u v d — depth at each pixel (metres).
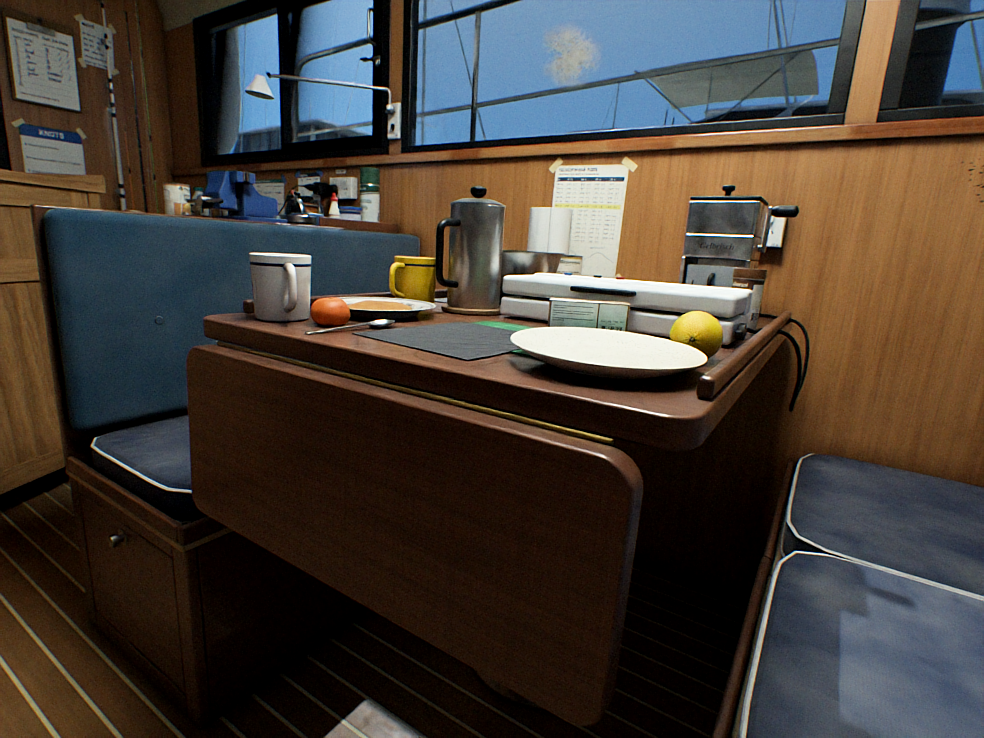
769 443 1.278
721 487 1.357
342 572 0.580
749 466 1.311
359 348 0.578
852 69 1.074
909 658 0.571
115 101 2.304
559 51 1.408
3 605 1.183
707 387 0.439
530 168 1.510
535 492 0.428
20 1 1.994
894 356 1.115
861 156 1.092
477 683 1.046
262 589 0.970
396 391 0.532
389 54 1.717
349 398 0.538
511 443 0.435
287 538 0.630
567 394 0.438
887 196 1.079
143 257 1.065
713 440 1.350
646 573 1.443
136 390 1.097
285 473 0.616
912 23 1.012
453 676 1.060
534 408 0.455
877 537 0.828
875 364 1.136
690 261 1.066
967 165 1.005
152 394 1.125
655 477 1.451
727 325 0.708
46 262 0.974
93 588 1.112
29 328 1.535
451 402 0.499
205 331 0.731
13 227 1.465
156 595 0.927
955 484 1.054
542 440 0.420
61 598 1.217
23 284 1.507
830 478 1.051
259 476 0.646
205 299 1.186
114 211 1.051
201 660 0.888
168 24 2.382
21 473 1.540
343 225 1.609
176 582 0.869
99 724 0.912
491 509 0.455
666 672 1.100
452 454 0.472
